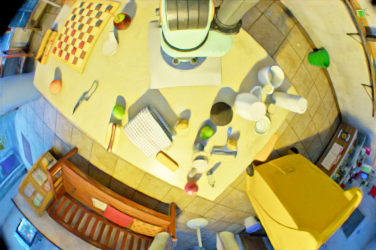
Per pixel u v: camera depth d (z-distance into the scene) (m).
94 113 0.455
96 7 0.231
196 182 0.659
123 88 0.437
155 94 0.466
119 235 1.274
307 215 0.660
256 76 0.474
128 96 0.453
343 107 1.236
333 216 0.502
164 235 0.078
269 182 1.127
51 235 0.472
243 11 0.148
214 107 0.475
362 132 0.961
